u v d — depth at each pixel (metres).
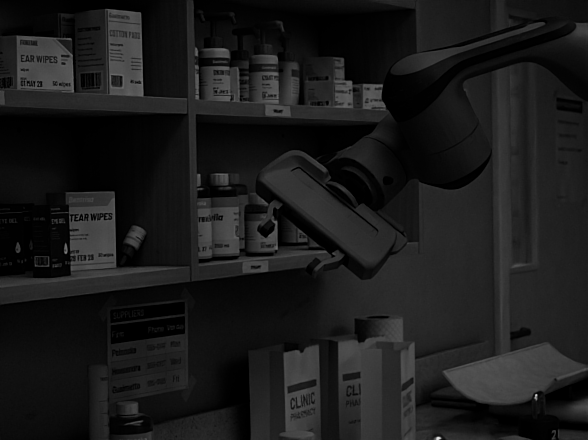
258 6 2.573
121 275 1.946
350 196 1.870
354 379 2.612
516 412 2.836
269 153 2.629
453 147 1.842
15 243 1.963
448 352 3.210
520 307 3.789
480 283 3.404
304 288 2.747
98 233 2.047
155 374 2.360
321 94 2.489
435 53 1.839
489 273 3.447
